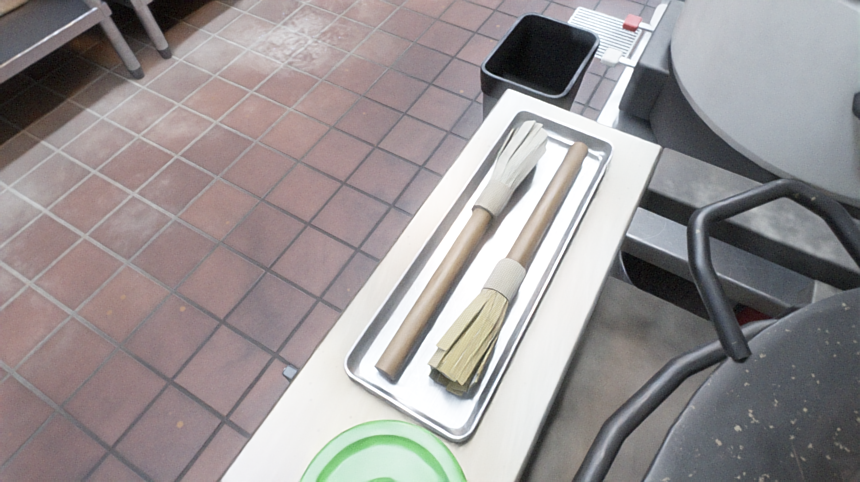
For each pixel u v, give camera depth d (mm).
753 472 221
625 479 431
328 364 344
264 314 1116
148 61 1604
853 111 464
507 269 351
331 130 1437
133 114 1468
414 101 1509
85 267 1180
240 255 1203
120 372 1041
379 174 1346
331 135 1426
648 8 1787
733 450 226
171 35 1681
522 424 323
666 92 712
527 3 1799
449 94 1525
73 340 1079
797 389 242
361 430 168
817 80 494
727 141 618
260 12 1757
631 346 498
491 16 1753
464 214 412
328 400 330
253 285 1158
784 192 286
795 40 493
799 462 224
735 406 237
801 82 507
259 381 1032
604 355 493
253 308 1124
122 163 1362
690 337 504
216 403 1007
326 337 355
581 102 1510
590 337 503
